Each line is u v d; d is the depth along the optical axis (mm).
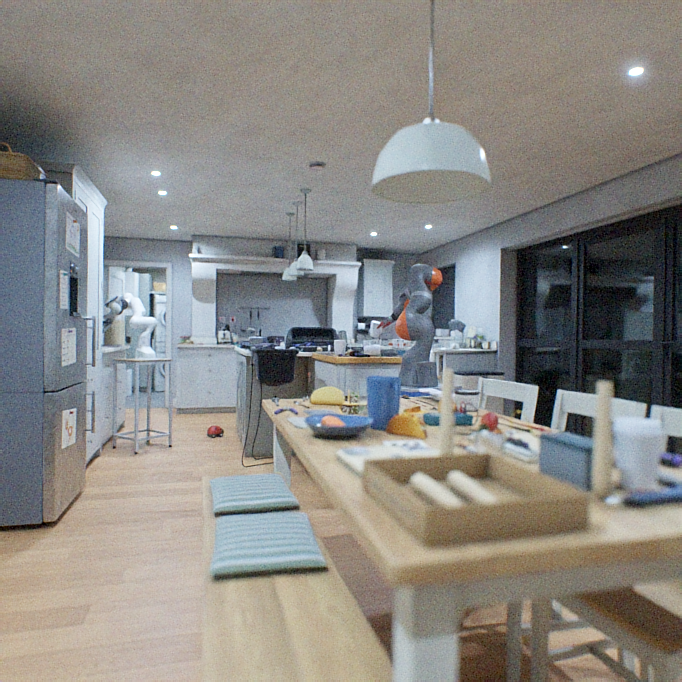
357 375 3517
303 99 2873
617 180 4183
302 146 3586
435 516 743
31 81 2707
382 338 8012
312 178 4312
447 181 1817
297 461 4262
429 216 5613
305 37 2276
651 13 2078
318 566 1297
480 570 721
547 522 795
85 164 4028
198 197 4956
